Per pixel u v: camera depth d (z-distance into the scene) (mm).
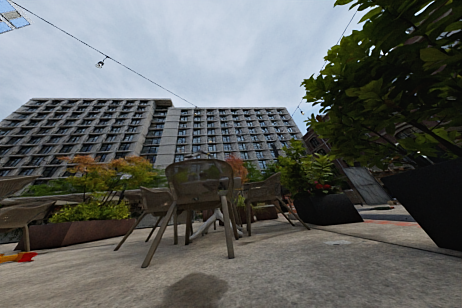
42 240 2190
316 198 1663
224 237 1430
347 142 1113
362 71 820
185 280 520
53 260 1176
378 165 935
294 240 972
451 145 591
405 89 669
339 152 1128
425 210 597
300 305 323
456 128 3891
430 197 575
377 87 657
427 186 578
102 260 985
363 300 317
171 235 2180
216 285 458
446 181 524
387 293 332
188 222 1308
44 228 2300
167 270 646
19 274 849
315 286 392
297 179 2047
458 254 495
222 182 1701
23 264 1142
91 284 577
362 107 852
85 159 2996
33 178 995
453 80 552
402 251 576
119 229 3115
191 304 370
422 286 344
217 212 1651
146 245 1450
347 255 596
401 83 703
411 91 659
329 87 1024
